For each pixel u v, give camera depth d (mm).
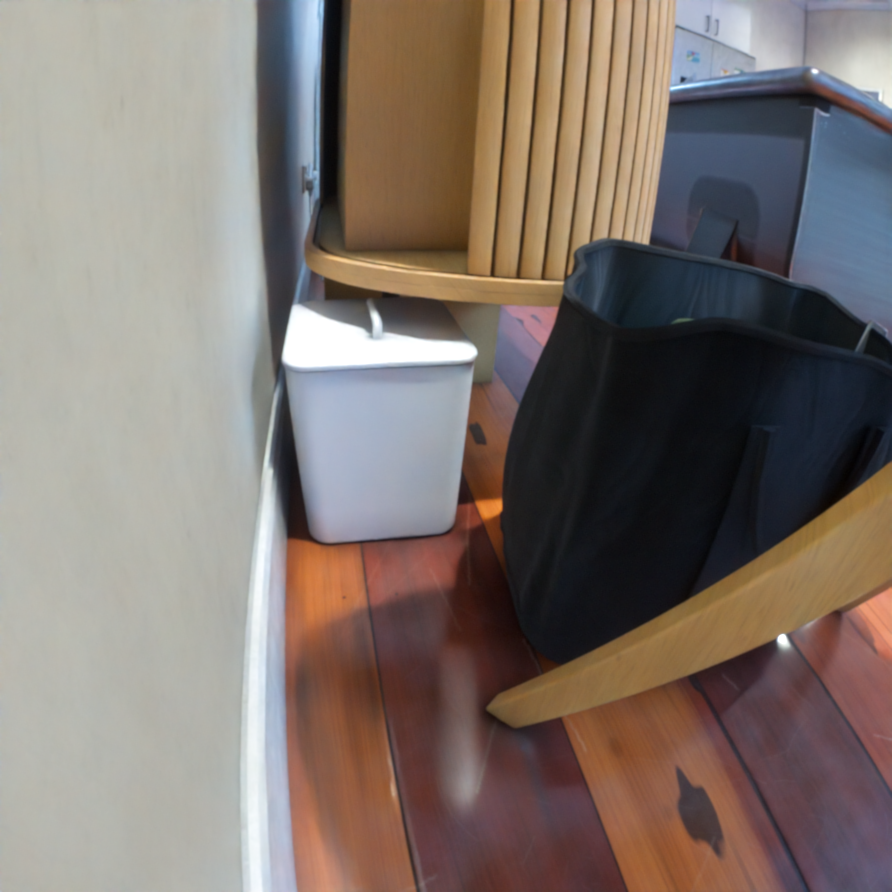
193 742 176
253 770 238
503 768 329
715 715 358
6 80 62
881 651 390
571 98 337
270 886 189
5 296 81
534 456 364
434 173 466
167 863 117
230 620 279
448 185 476
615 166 385
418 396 437
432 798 307
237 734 246
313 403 420
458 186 478
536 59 320
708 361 255
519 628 442
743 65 2951
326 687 380
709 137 938
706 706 366
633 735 349
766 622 184
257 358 470
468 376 441
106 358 139
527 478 376
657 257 368
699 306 401
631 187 410
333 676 390
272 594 381
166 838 123
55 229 100
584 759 333
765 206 792
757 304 404
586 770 325
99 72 103
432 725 358
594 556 331
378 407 435
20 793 64
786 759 312
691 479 280
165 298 197
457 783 318
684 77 3008
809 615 169
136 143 145
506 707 345
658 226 1332
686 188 1104
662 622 235
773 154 724
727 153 882
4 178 73
